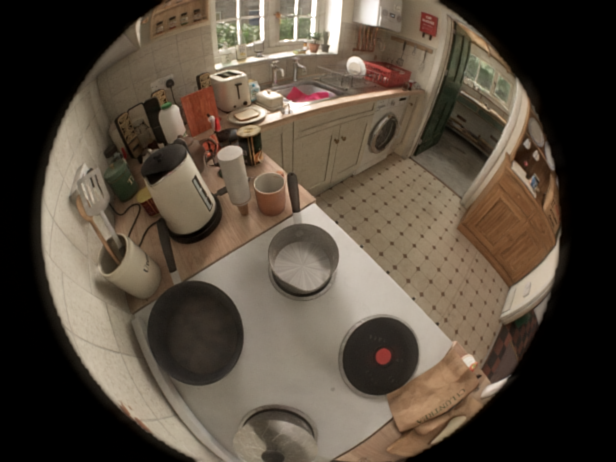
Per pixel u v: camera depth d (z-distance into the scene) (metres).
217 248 0.500
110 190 0.578
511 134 1.017
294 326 0.398
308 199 0.606
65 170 0.243
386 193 1.910
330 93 1.226
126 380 0.185
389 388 0.306
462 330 1.120
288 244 0.497
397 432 0.236
